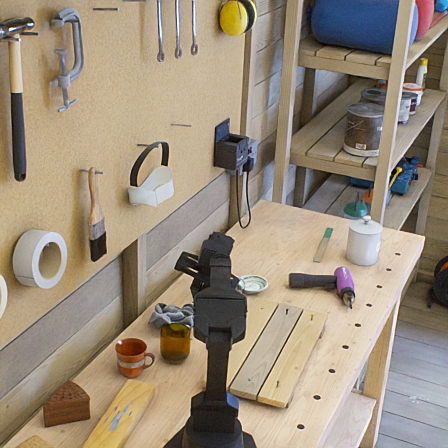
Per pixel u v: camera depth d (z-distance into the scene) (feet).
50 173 5.444
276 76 9.852
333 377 6.634
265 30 9.165
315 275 7.877
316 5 9.359
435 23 11.070
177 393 6.353
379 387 9.730
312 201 11.730
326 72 11.827
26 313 5.550
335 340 7.124
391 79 8.910
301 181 11.521
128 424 5.840
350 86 12.542
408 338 12.495
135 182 6.321
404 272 8.303
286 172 9.999
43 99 5.185
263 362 6.568
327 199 11.820
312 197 11.860
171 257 8.141
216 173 8.178
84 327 6.797
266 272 8.170
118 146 6.214
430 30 10.644
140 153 6.572
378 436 10.412
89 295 6.755
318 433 6.004
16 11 4.748
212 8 7.227
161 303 7.341
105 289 6.993
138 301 7.293
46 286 5.299
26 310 5.542
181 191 7.483
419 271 14.156
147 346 6.910
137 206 6.730
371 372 9.695
